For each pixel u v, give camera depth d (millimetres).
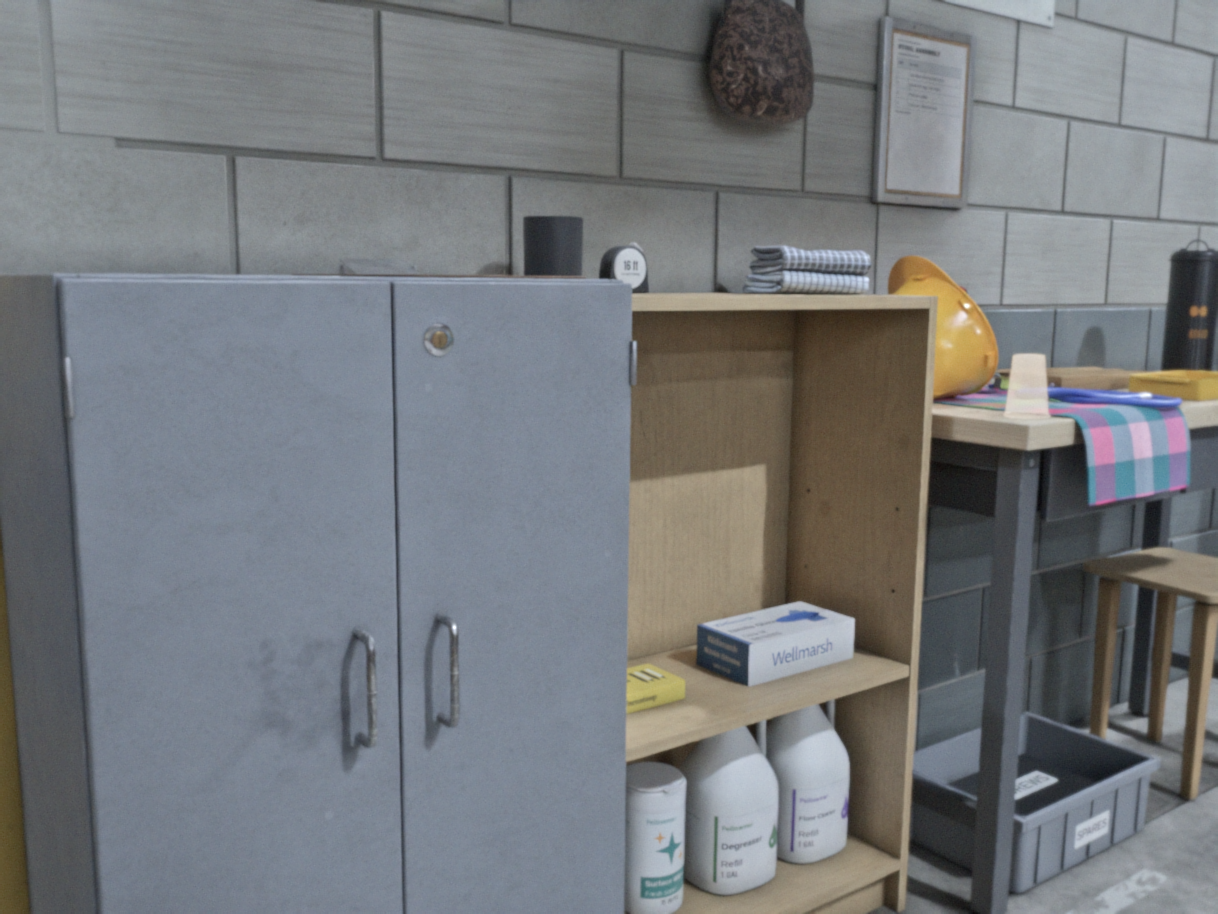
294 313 1043
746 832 1784
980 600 2488
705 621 1976
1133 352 2720
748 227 1932
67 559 986
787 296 1583
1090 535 2712
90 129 1308
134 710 1004
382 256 1543
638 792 1700
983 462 1834
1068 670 2734
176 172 1370
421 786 1191
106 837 1004
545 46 1651
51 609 1073
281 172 1447
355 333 1081
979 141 2270
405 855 1191
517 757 1261
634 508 1848
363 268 1428
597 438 1269
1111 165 2560
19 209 1276
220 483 1023
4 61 1248
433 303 1126
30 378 1061
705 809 1782
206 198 1395
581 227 1562
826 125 2011
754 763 1806
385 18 1501
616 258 1649
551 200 1691
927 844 2137
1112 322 2648
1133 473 1828
